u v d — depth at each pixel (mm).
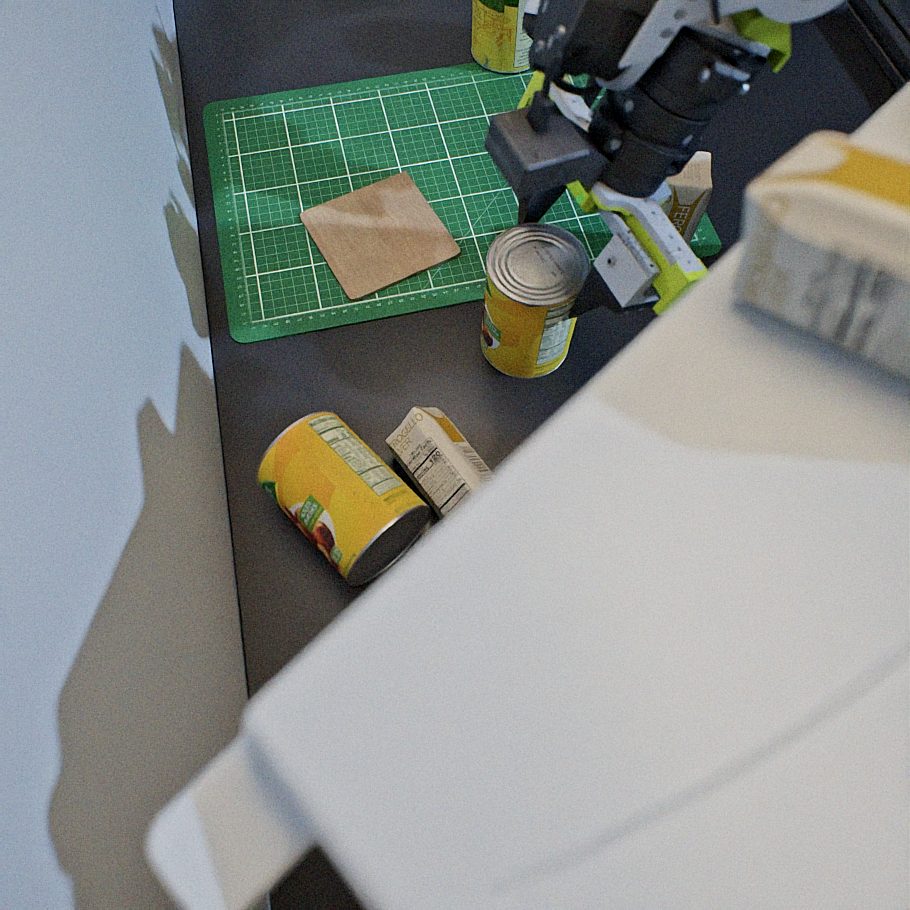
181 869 181
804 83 745
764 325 218
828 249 181
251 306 617
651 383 213
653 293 450
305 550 526
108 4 504
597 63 364
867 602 163
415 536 523
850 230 177
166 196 556
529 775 155
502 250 520
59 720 236
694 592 172
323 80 742
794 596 167
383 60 756
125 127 478
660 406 207
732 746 151
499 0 680
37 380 271
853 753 146
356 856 153
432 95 731
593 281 474
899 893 132
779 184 189
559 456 204
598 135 411
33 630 231
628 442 202
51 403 279
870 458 185
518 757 158
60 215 329
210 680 408
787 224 187
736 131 715
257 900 182
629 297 448
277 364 595
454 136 706
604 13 340
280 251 643
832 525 176
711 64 360
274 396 582
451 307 621
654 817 147
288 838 184
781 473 187
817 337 211
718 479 189
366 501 463
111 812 258
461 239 650
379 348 602
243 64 751
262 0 796
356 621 185
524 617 177
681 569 177
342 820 157
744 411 201
